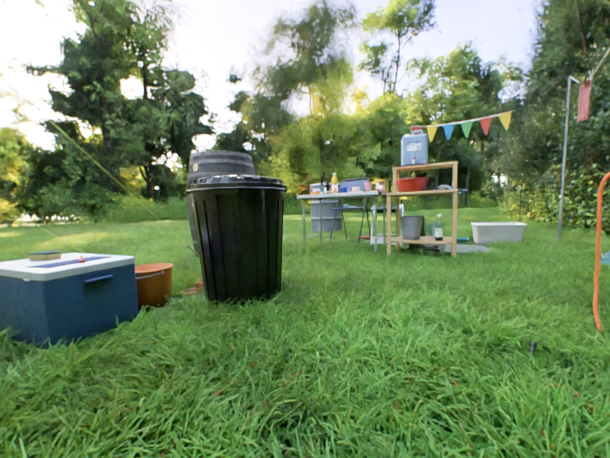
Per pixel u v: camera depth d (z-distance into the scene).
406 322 1.060
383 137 27.839
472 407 0.601
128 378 0.762
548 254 2.228
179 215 18.690
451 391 0.604
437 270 1.756
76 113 17.337
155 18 18.029
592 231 3.546
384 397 0.641
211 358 0.810
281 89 22.092
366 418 0.565
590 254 2.171
